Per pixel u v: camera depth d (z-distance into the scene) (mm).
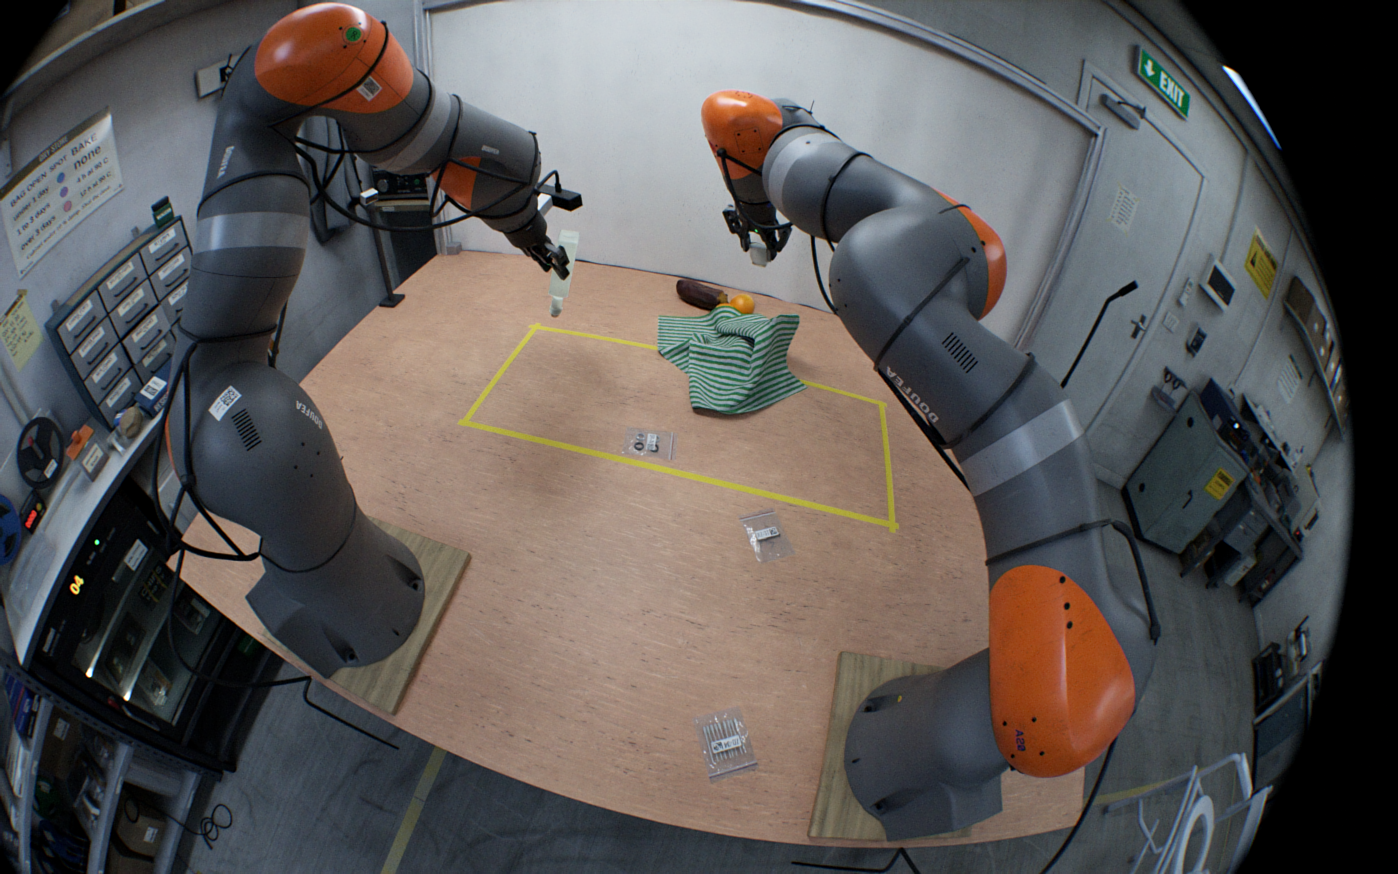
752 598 752
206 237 291
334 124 1174
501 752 585
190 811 855
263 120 301
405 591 665
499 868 1001
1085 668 221
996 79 618
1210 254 743
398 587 651
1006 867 847
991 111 694
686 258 1341
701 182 1150
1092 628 228
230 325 353
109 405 669
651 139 1084
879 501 881
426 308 1257
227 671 1163
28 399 480
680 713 634
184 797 803
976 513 866
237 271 319
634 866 1031
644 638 707
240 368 383
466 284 1339
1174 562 1576
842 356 1176
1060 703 227
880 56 721
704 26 807
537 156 625
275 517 399
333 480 460
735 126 559
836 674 661
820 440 978
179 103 624
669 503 865
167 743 746
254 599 522
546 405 1011
